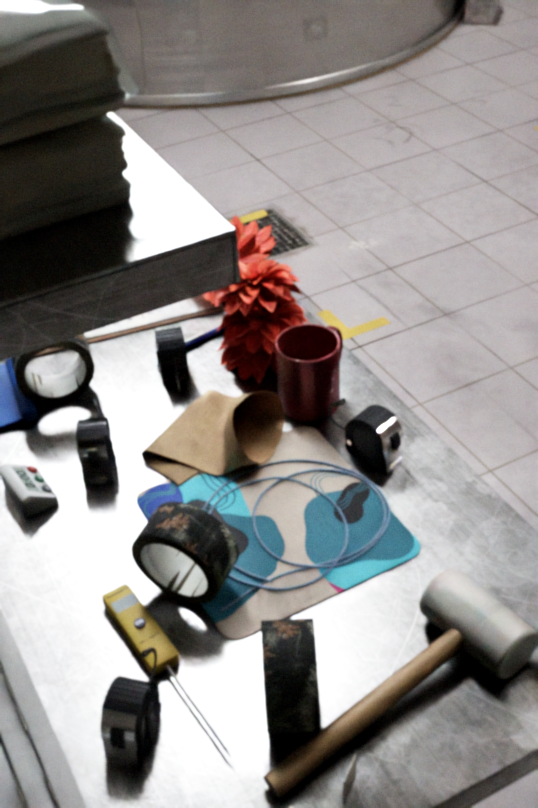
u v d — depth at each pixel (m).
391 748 0.961
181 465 1.262
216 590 1.063
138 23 4.068
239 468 1.262
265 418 1.322
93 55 0.459
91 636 1.079
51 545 1.182
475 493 1.212
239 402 1.264
